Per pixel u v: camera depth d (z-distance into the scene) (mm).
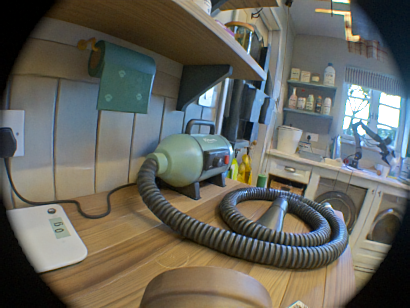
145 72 364
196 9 260
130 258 248
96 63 294
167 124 598
